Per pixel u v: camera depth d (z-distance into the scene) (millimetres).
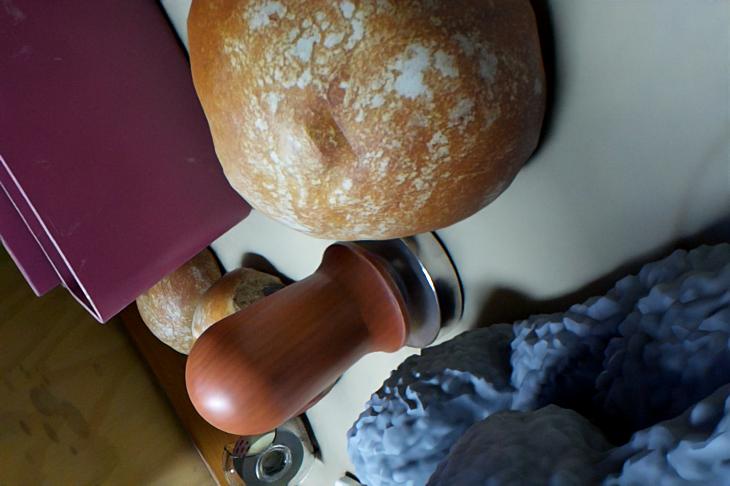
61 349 570
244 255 361
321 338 191
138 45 245
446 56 96
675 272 89
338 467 446
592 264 126
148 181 270
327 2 101
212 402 200
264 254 331
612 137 101
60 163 257
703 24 77
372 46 101
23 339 559
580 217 122
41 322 556
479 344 165
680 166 91
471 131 105
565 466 87
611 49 90
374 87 105
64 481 625
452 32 94
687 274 85
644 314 90
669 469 70
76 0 230
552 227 132
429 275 181
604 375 100
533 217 136
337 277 195
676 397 81
